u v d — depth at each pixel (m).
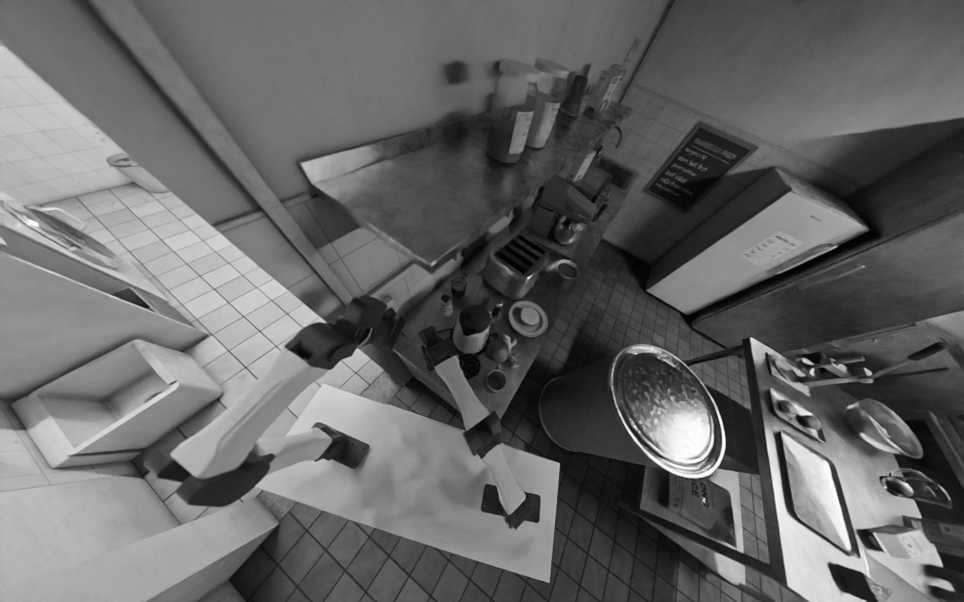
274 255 0.373
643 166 2.337
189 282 1.634
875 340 2.144
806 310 1.773
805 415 1.029
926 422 1.555
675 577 1.281
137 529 0.895
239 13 0.220
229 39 0.224
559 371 1.870
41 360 0.960
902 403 1.795
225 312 1.575
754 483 1.681
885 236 1.363
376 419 0.710
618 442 0.930
